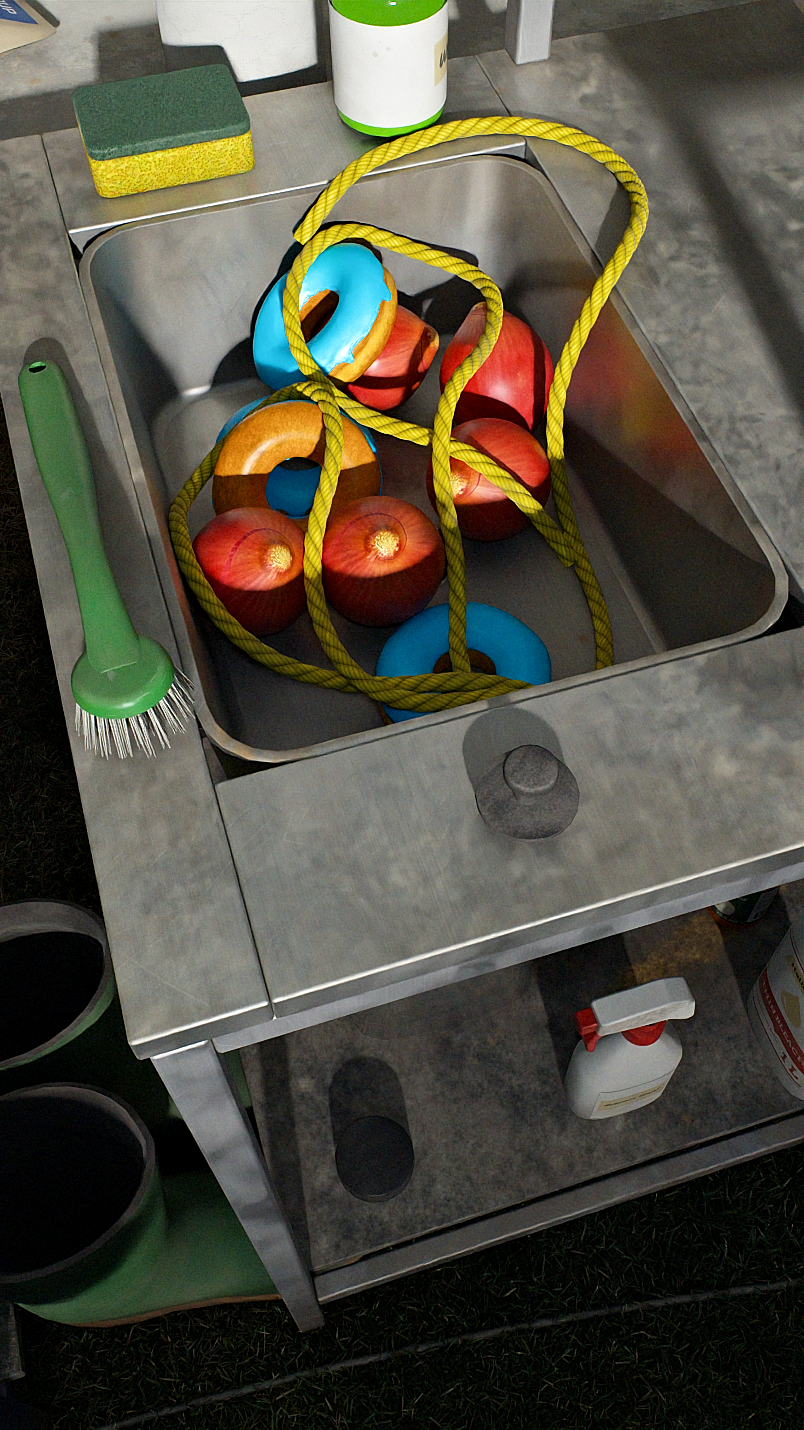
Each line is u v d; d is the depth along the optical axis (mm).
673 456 656
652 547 701
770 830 509
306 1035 1143
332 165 755
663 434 662
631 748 531
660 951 1184
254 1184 674
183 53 838
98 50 932
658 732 535
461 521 712
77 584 535
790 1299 1141
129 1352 1122
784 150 758
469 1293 1147
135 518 604
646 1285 1151
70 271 703
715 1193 1190
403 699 626
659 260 704
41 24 918
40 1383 1116
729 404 642
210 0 798
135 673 510
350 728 682
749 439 628
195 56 834
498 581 737
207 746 1312
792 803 516
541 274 771
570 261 728
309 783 523
